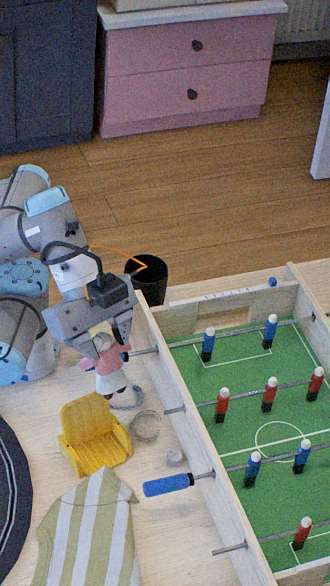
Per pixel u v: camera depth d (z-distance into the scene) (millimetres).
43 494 1621
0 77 2838
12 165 3058
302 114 3271
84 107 3005
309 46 3481
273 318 1717
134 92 3010
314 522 1551
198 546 1559
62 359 1807
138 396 1753
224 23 2888
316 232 2872
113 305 1403
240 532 1469
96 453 1665
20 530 1568
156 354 1711
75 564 1530
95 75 3060
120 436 1670
